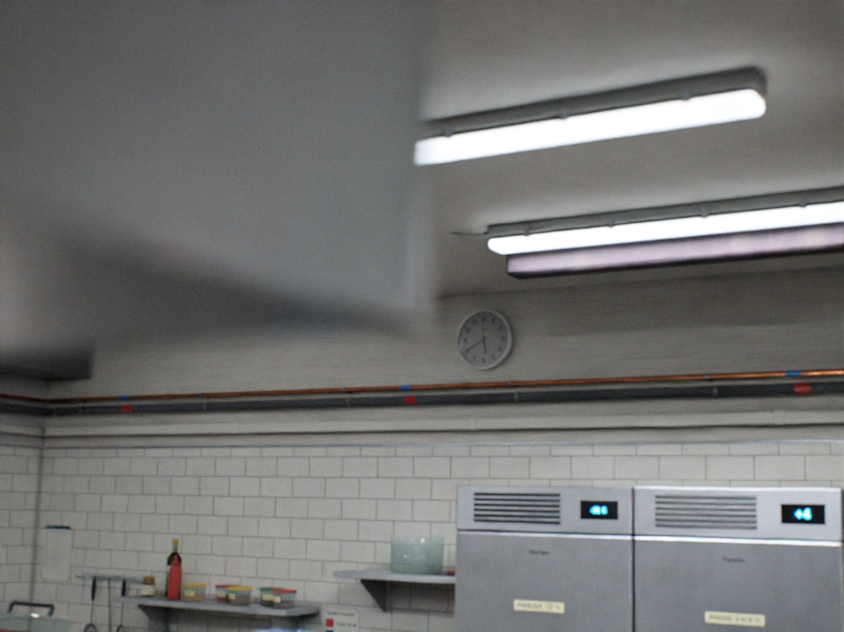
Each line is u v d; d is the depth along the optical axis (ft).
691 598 13.795
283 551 19.747
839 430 15.588
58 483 22.593
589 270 14.064
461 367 18.577
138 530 21.411
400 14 2.406
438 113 10.243
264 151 2.000
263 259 1.980
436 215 13.754
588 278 17.171
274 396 20.328
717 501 13.822
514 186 12.461
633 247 13.694
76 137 1.644
